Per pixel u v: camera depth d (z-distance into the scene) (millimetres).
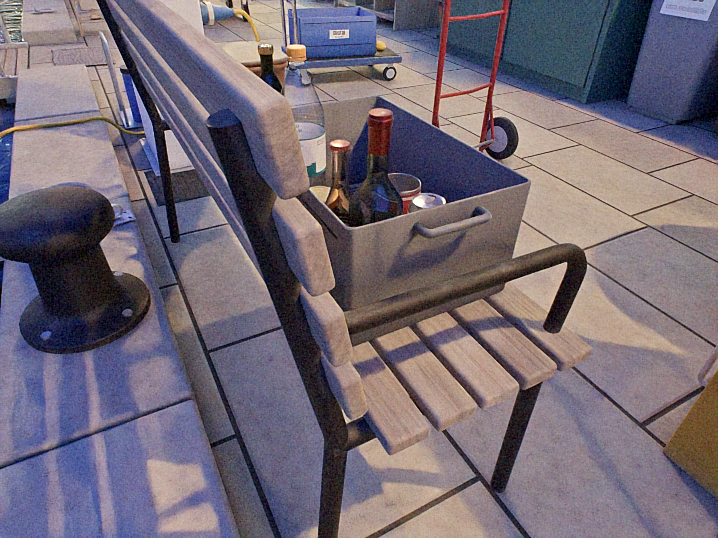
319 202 627
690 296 1532
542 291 1535
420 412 609
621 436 1112
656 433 1121
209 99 402
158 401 1031
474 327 735
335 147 677
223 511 848
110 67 2611
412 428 588
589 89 3019
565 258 622
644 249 1744
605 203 2018
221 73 334
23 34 3945
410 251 641
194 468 911
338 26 3117
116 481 887
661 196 2081
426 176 917
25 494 864
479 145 2221
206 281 1535
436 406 615
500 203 677
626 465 1053
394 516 953
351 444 611
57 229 1000
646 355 1320
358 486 1000
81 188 1140
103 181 1837
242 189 350
